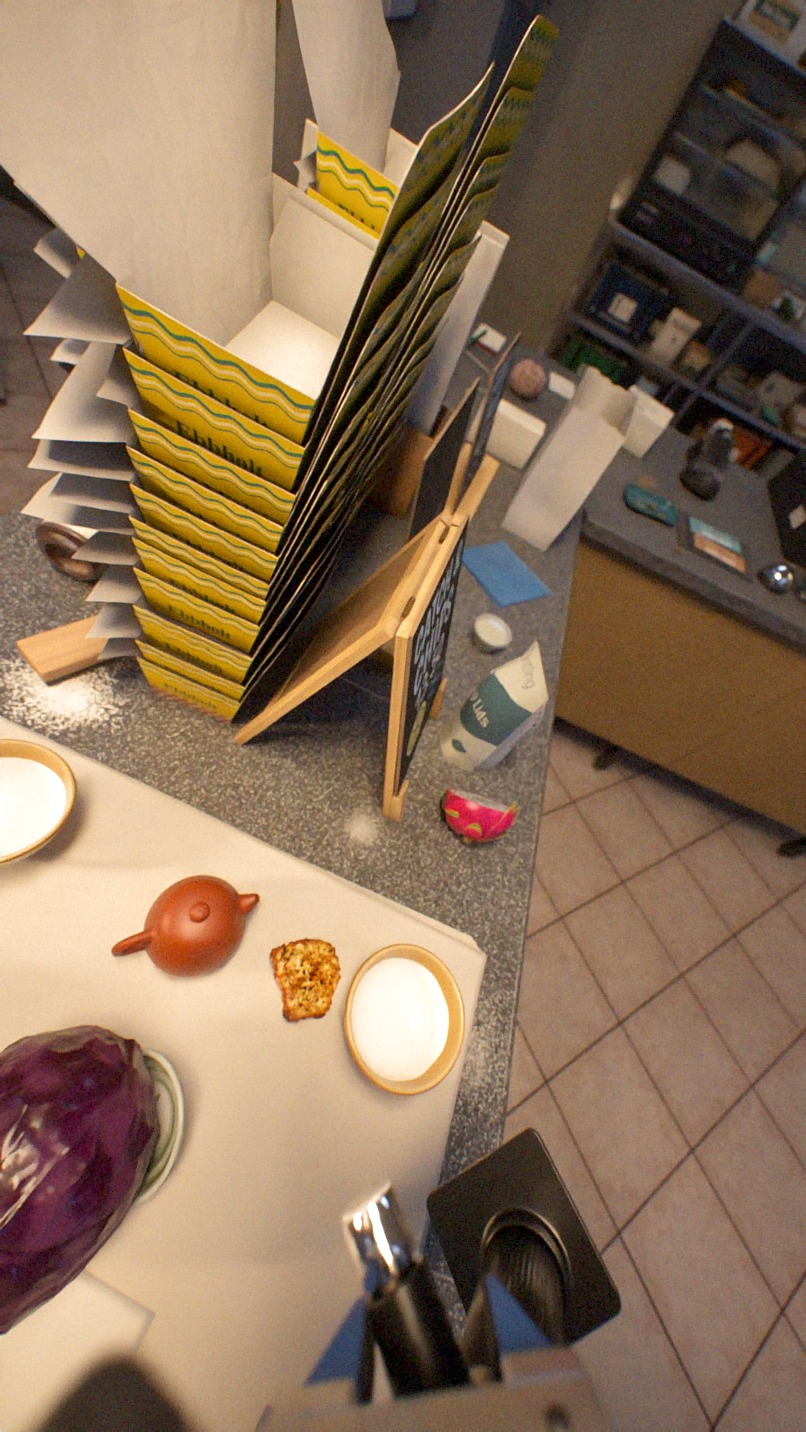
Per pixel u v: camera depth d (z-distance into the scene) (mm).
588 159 3028
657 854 1979
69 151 295
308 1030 540
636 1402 1204
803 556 1503
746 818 2241
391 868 663
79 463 407
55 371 2190
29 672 638
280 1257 458
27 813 541
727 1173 1496
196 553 463
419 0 2198
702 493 1522
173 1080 434
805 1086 1707
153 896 554
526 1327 185
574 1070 1487
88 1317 412
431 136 271
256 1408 418
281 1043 528
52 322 333
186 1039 505
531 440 1234
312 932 587
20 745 525
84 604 707
